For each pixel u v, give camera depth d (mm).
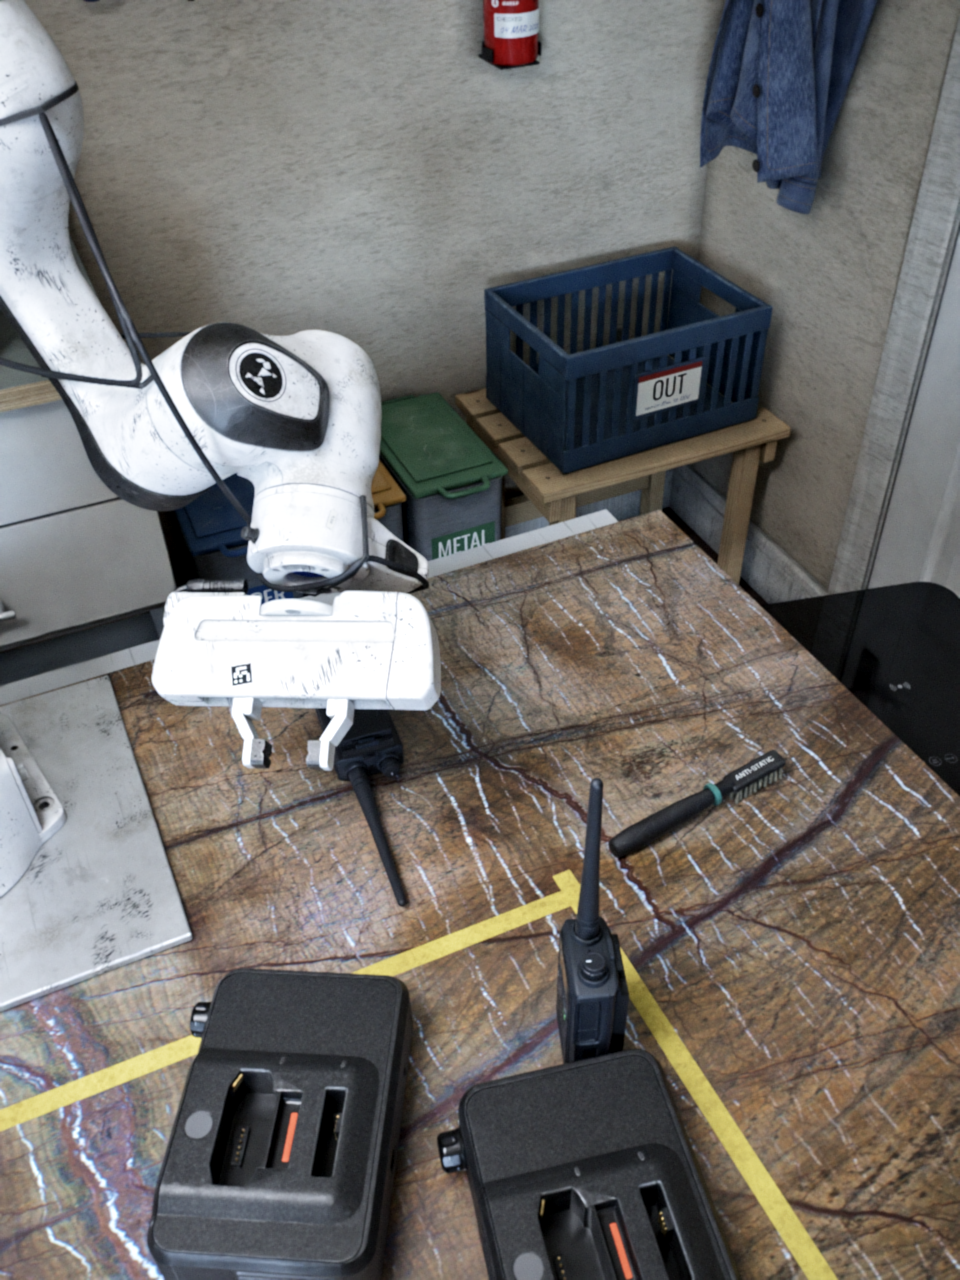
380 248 1966
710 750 985
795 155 1712
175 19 1631
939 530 1843
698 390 1964
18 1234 693
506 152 1955
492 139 1931
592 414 2090
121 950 835
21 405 1243
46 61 693
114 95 1657
